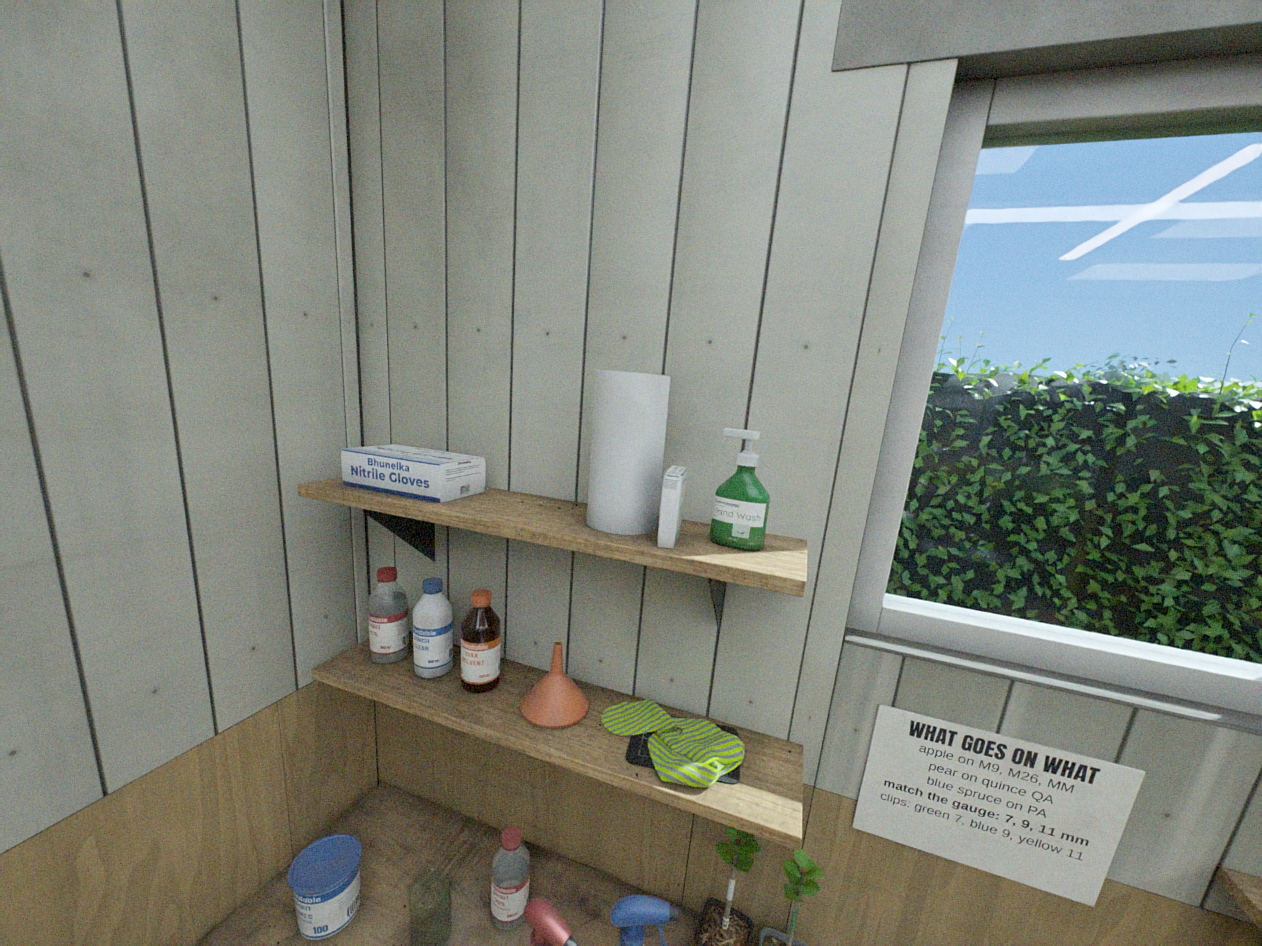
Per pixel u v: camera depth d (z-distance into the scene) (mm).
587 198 784
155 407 701
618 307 802
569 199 794
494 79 798
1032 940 775
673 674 898
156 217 671
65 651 652
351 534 1051
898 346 681
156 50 646
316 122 852
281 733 966
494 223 846
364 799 1166
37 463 603
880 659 770
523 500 863
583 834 1044
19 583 603
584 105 758
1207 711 661
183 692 791
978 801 756
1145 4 539
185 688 793
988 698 729
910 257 657
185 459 746
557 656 844
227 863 903
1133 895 715
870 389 703
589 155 770
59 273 594
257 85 760
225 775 875
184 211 699
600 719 854
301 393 900
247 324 798
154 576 731
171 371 713
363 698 1150
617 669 937
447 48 814
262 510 866
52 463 613
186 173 695
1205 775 658
